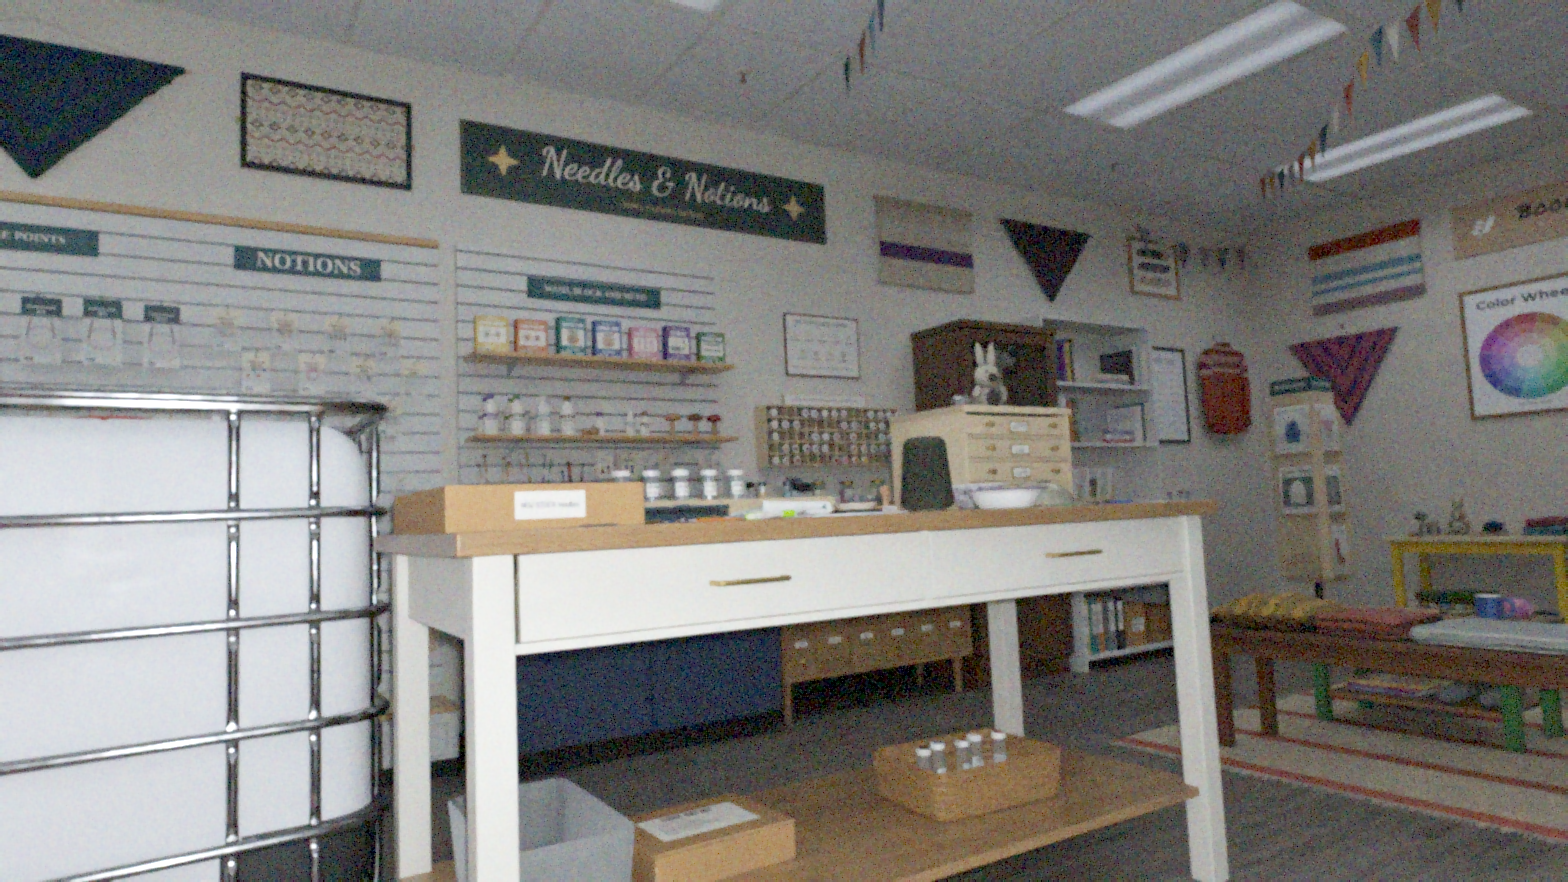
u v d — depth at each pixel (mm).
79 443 1717
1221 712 3358
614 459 4091
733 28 3679
